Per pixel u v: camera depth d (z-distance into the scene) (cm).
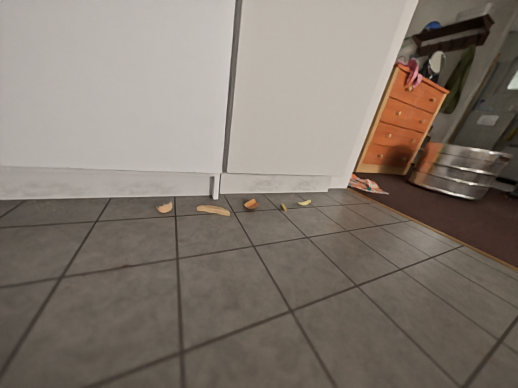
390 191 114.7
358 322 29.4
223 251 39.2
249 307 28.6
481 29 223.6
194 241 40.5
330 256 43.9
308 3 47.0
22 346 20.0
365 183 120.4
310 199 77.3
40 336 21.1
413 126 164.3
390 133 155.2
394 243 55.0
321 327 27.6
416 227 69.1
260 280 33.8
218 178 59.0
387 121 147.2
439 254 53.5
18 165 37.1
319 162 72.5
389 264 45.0
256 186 72.1
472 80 230.7
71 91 35.7
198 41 40.4
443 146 127.1
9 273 27.1
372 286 37.2
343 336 26.9
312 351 24.4
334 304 31.7
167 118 44.2
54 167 39.5
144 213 47.2
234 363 21.8
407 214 80.7
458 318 33.5
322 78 57.5
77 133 38.7
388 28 59.6
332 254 44.8
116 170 46.4
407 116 154.9
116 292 27.2
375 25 57.2
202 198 60.8
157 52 38.4
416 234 63.4
